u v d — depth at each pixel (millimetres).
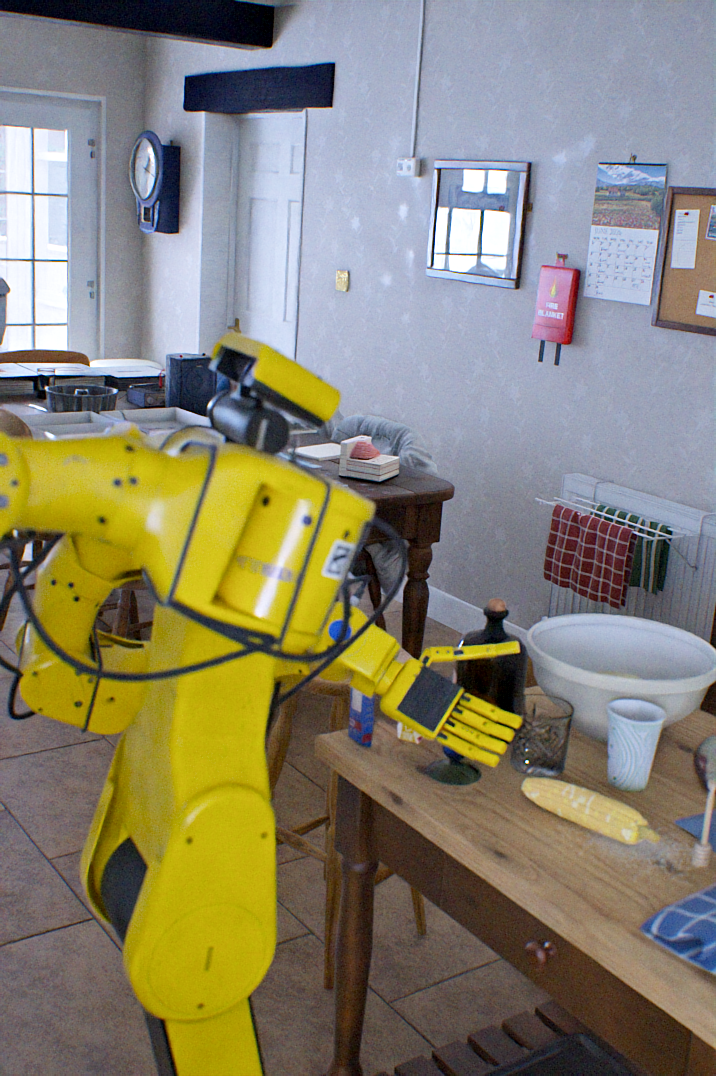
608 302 4013
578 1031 2152
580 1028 2160
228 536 970
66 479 940
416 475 3935
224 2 5315
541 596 4420
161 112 6430
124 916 1293
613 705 1734
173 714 1237
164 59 6343
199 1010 1273
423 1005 2570
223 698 1247
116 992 2548
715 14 3560
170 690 1248
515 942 1553
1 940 2695
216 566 972
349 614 1108
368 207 5033
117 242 6689
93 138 6523
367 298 5103
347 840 1823
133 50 6470
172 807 1225
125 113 6532
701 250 3673
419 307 4826
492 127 4379
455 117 4536
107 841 1389
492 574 4630
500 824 1599
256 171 6085
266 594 1001
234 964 1277
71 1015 2469
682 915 1368
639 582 3797
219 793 1217
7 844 3080
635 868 1513
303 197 5417
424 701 1598
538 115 4186
